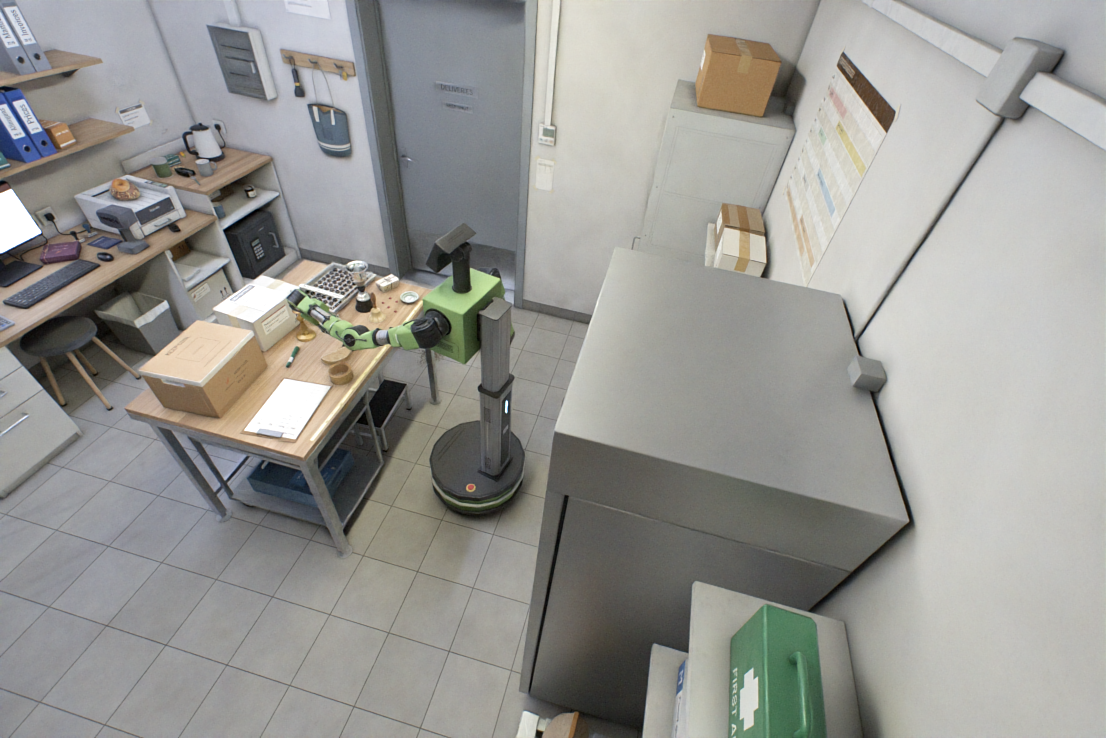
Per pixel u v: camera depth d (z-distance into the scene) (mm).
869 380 1050
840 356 1142
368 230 4054
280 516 2673
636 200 3366
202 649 2196
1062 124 704
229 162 3653
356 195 3861
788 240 2022
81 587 2324
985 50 929
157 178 3372
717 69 2302
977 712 641
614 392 983
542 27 2831
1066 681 542
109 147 3238
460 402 3388
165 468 2807
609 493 985
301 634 2278
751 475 871
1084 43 731
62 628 2198
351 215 3996
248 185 3832
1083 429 591
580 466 949
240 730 2008
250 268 3895
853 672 918
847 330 1220
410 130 3632
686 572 1118
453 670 2237
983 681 643
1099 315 605
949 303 897
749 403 1000
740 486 878
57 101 2911
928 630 759
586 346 1075
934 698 716
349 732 2039
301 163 3788
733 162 2473
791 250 1947
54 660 2111
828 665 920
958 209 938
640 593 1238
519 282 4028
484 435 2467
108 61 3117
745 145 2410
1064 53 765
